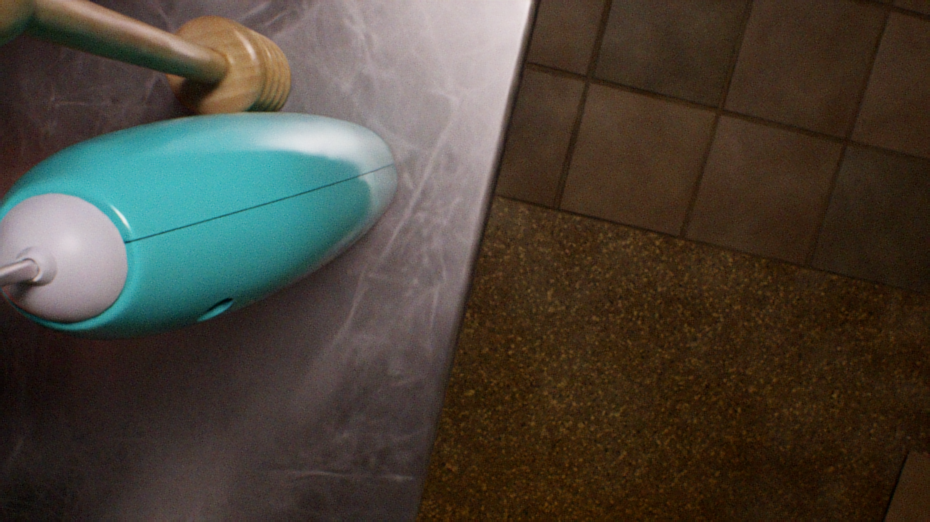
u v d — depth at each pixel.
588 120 1.124
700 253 1.165
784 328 1.191
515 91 0.180
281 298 0.187
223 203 0.075
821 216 1.161
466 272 0.187
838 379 1.209
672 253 1.164
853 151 1.142
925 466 1.188
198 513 0.197
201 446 0.194
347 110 0.179
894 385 1.213
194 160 0.074
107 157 0.069
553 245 1.157
